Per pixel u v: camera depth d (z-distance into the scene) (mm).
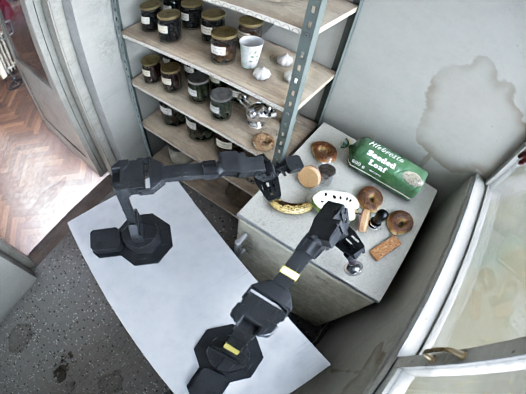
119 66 1347
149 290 1057
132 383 1438
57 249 1762
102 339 1539
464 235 941
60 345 1467
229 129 1340
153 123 1736
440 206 1301
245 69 1091
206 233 1190
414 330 774
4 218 1796
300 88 913
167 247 1136
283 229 1087
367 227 1123
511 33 641
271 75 1087
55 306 1581
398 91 1059
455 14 716
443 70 888
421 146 1176
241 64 1096
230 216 2022
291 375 962
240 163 853
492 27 670
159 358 941
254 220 1092
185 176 814
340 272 1030
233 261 1149
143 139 1861
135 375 1466
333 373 1041
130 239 1058
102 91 1359
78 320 1568
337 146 1291
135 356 1523
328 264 1040
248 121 1365
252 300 678
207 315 1040
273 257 1211
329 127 1339
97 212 1177
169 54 1115
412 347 749
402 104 1090
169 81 1355
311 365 985
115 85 1408
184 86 1450
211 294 1079
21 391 1241
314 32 731
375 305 1241
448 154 1120
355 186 1204
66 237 1811
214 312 1048
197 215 1222
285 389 934
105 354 1497
